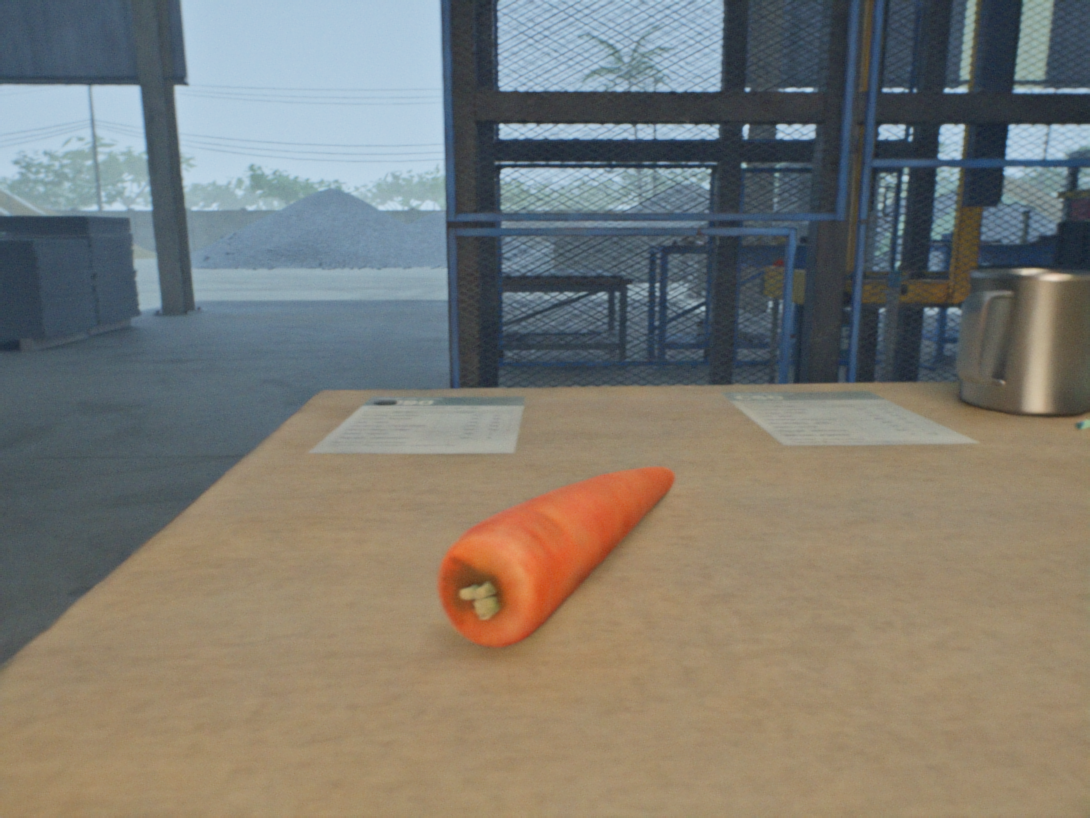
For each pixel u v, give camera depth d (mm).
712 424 479
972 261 2877
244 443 3649
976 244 2611
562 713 190
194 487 3013
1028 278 484
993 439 443
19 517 2693
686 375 5399
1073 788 164
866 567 273
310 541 297
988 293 482
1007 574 267
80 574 2240
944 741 179
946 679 204
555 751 176
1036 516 322
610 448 425
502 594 211
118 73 9456
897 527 310
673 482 367
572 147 3876
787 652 218
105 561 2329
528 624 209
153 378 5310
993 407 511
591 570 247
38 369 5671
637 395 566
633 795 162
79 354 6385
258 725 185
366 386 5021
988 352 509
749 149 3903
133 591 255
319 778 167
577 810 158
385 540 298
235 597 251
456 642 223
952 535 302
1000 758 173
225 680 204
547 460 403
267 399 4627
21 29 9301
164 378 5310
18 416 4198
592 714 189
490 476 376
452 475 378
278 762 172
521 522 220
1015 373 498
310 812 157
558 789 164
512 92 2495
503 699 196
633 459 405
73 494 2932
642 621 235
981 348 482
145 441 3686
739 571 270
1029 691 199
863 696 197
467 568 214
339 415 504
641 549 289
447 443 435
